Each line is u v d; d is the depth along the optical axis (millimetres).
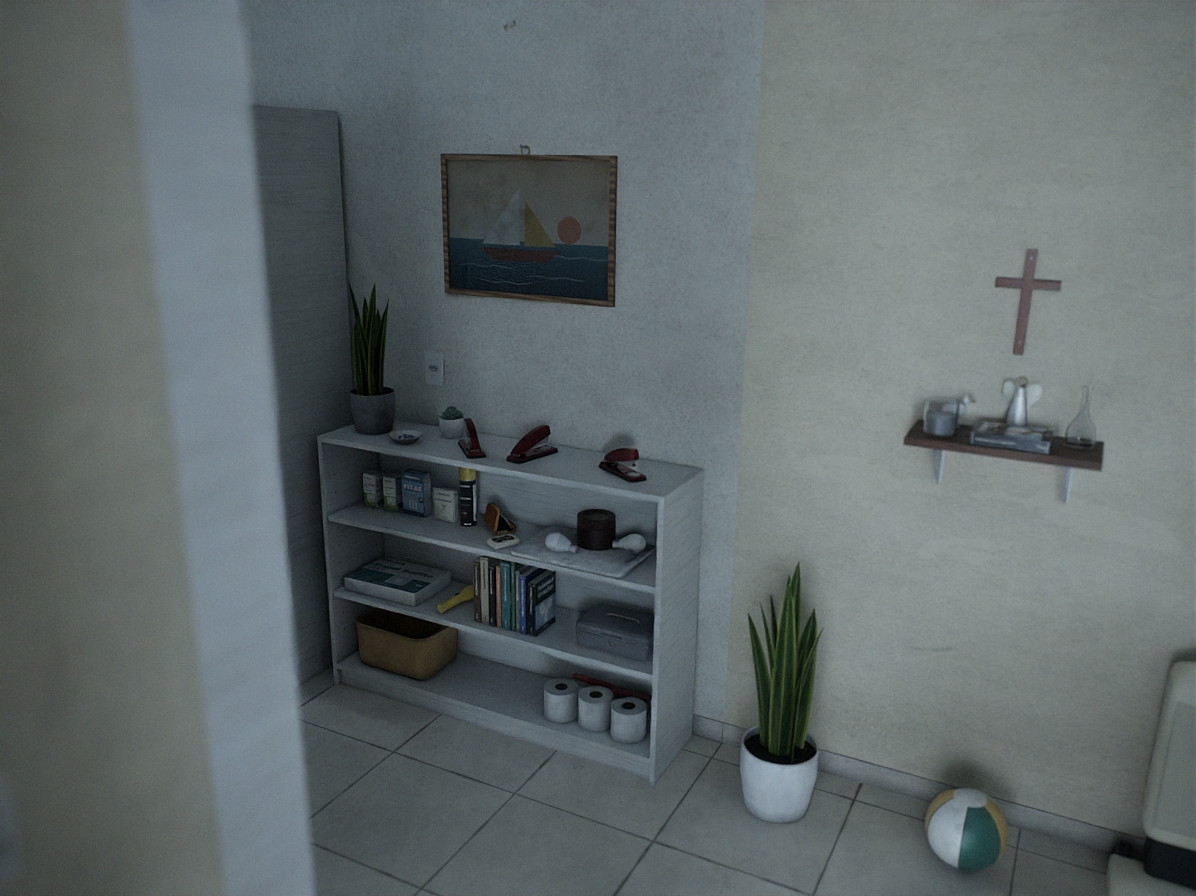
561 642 3046
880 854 2671
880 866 2625
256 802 1287
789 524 2887
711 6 2623
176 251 1056
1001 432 2390
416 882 2539
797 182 2633
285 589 1279
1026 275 2421
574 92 2862
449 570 3484
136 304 1022
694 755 3106
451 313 3254
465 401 3316
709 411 2914
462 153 3085
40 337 934
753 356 2810
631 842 2702
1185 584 2440
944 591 2724
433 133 3115
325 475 3268
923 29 2404
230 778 1239
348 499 3389
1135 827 2643
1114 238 2327
